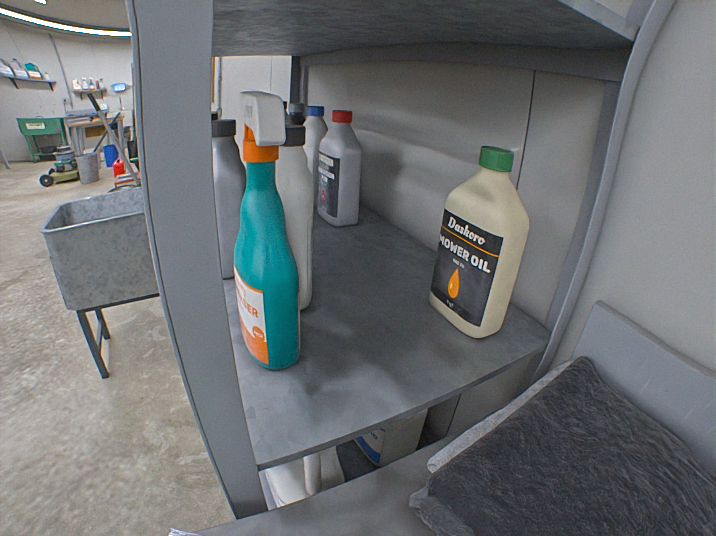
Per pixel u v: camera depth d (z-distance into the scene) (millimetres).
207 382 217
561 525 212
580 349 422
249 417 328
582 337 417
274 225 332
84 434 1186
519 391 549
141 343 1725
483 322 439
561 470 255
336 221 736
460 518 224
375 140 796
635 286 363
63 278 1172
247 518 256
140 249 1303
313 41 640
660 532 208
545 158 444
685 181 289
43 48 5672
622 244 370
